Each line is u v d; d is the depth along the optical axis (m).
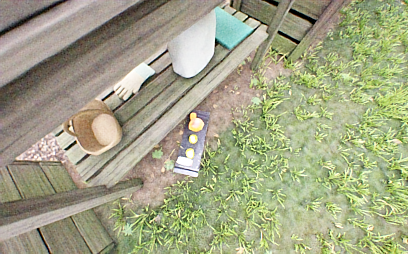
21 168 0.696
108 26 0.193
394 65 1.128
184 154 0.906
